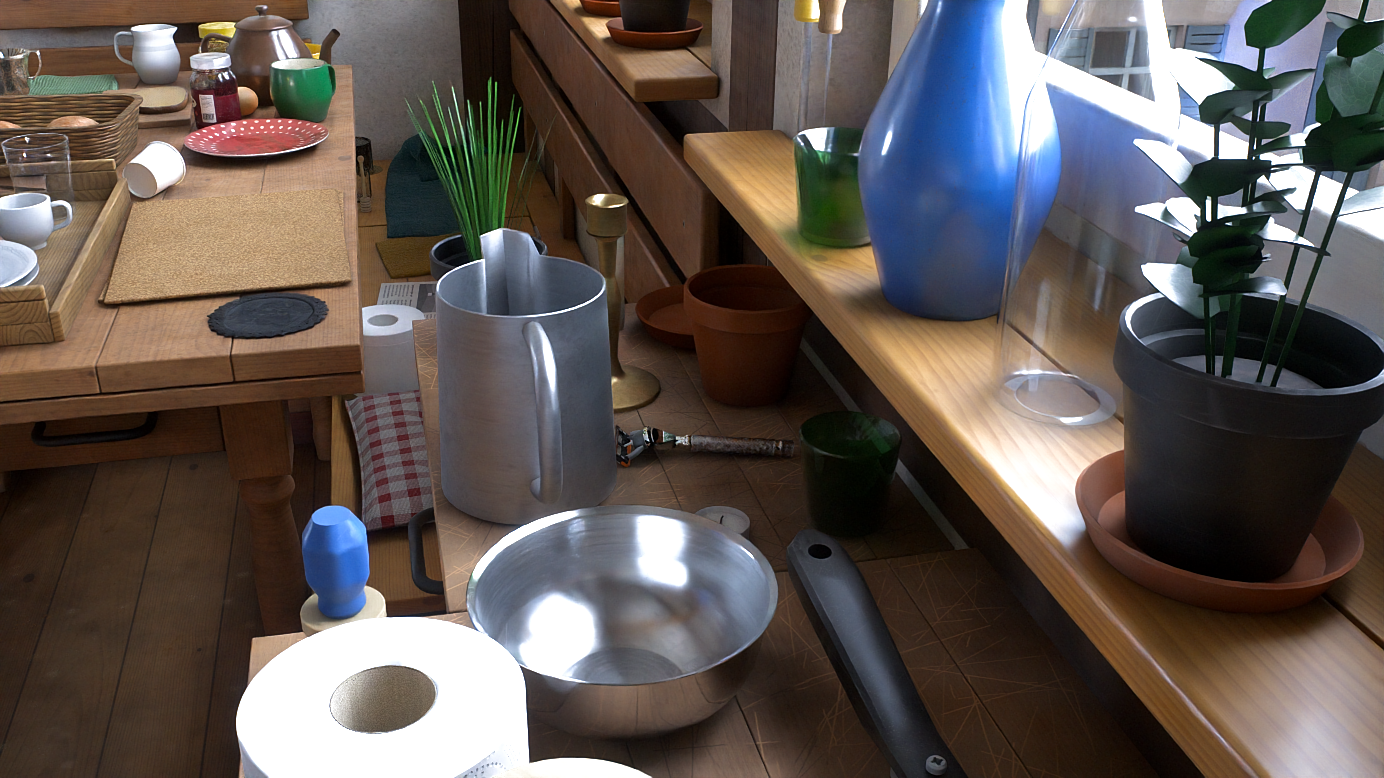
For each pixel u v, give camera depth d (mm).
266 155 1776
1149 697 470
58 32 2584
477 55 2800
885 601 760
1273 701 444
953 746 648
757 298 1070
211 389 1235
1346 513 521
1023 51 688
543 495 783
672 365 1098
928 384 668
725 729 657
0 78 2003
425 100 2817
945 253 712
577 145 1992
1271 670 459
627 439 964
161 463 2544
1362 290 549
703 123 1394
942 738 653
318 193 1651
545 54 2259
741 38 1223
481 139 1015
